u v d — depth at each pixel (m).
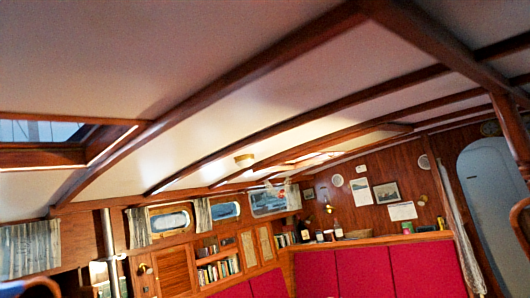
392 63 0.953
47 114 0.872
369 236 3.444
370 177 3.547
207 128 1.325
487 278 2.793
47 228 2.228
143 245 2.618
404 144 3.283
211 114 1.151
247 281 3.367
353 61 0.887
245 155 2.070
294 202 4.038
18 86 0.699
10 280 2.060
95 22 0.526
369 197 3.558
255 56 0.742
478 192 3.752
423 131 2.667
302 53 0.691
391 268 2.995
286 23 0.627
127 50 0.632
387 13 0.521
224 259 3.467
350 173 3.715
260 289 3.423
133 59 0.671
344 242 3.427
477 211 3.764
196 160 1.915
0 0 0.458
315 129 1.783
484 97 1.717
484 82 1.102
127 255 2.565
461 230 2.570
